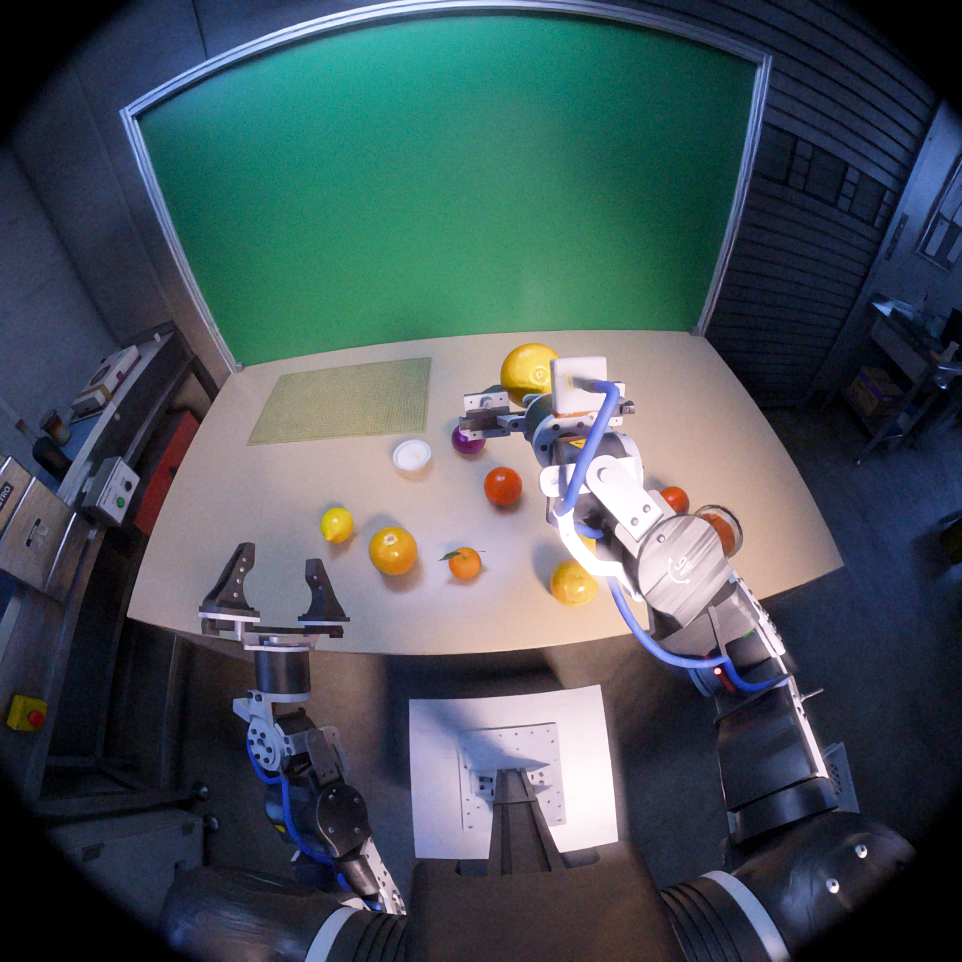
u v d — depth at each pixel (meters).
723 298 1.340
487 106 0.573
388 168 0.675
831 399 1.804
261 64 0.389
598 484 0.204
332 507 0.708
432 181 0.716
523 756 0.615
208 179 0.578
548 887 0.101
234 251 0.761
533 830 0.256
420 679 1.132
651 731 0.959
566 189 0.745
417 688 1.111
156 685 0.987
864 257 1.031
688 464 0.742
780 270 1.187
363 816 0.222
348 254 0.841
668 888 0.085
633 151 0.652
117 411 0.831
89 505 0.629
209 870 0.072
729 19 0.419
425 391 0.918
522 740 0.638
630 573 0.219
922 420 1.495
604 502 0.204
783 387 1.788
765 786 0.115
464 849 0.477
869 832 0.052
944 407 1.281
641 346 1.032
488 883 0.110
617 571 0.219
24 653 0.337
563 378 0.228
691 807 0.741
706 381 0.925
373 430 0.837
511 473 0.666
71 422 0.823
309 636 0.327
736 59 0.390
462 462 0.770
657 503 0.207
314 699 1.064
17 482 0.390
